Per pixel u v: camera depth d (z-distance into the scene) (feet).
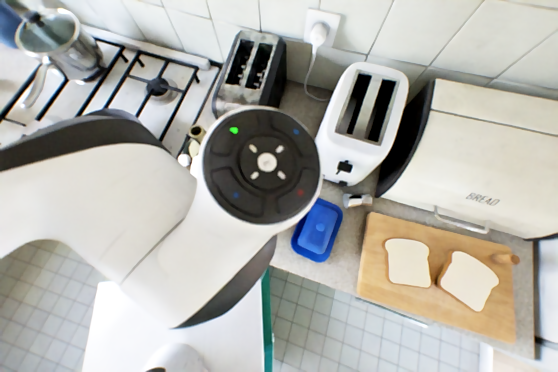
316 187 0.410
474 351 4.168
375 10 1.603
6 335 4.480
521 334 1.728
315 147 0.430
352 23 1.726
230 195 0.359
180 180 0.534
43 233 0.466
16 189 0.386
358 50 1.905
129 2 2.239
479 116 1.598
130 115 2.126
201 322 0.497
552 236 1.737
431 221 1.984
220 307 0.494
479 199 1.696
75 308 4.573
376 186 2.092
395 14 1.590
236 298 0.516
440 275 1.775
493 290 1.758
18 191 0.387
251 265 0.506
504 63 1.681
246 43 1.930
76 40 2.167
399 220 1.930
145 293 0.457
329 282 1.861
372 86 1.676
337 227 1.942
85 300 4.609
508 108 1.609
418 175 1.712
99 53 2.429
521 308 1.776
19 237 0.435
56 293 4.671
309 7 1.710
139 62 2.549
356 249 1.931
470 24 1.522
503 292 1.752
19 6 2.879
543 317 1.764
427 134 1.620
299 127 0.428
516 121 1.577
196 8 2.042
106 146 0.475
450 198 1.760
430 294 1.759
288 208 0.380
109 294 1.952
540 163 1.537
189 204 0.505
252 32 1.938
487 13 1.446
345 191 2.087
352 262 1.901
